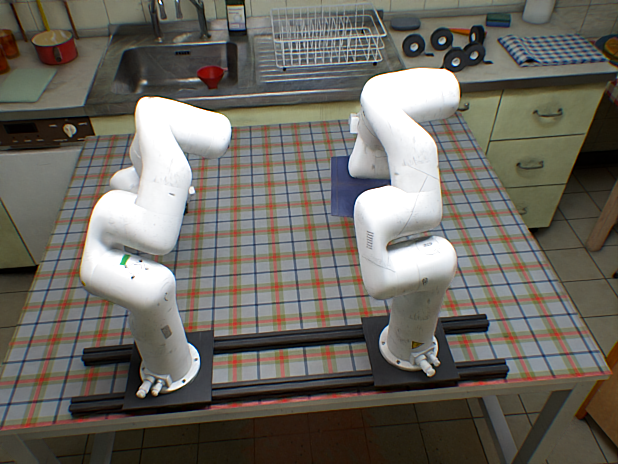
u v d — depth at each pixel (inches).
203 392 43.80
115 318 51.30
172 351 41.57
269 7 90.26
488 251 56.51
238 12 86.72
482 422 77.17
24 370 47.43
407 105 36.70
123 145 72.43
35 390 45.98
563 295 52.03
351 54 84.60
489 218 60.20
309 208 62.19
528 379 45.59
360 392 45.04
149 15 89.57
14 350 48.98
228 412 44.90
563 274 97.03
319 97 76.52
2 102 75.52
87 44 88.79
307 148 70.93
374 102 36.02
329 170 67.35
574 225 106.17
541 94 80.40
